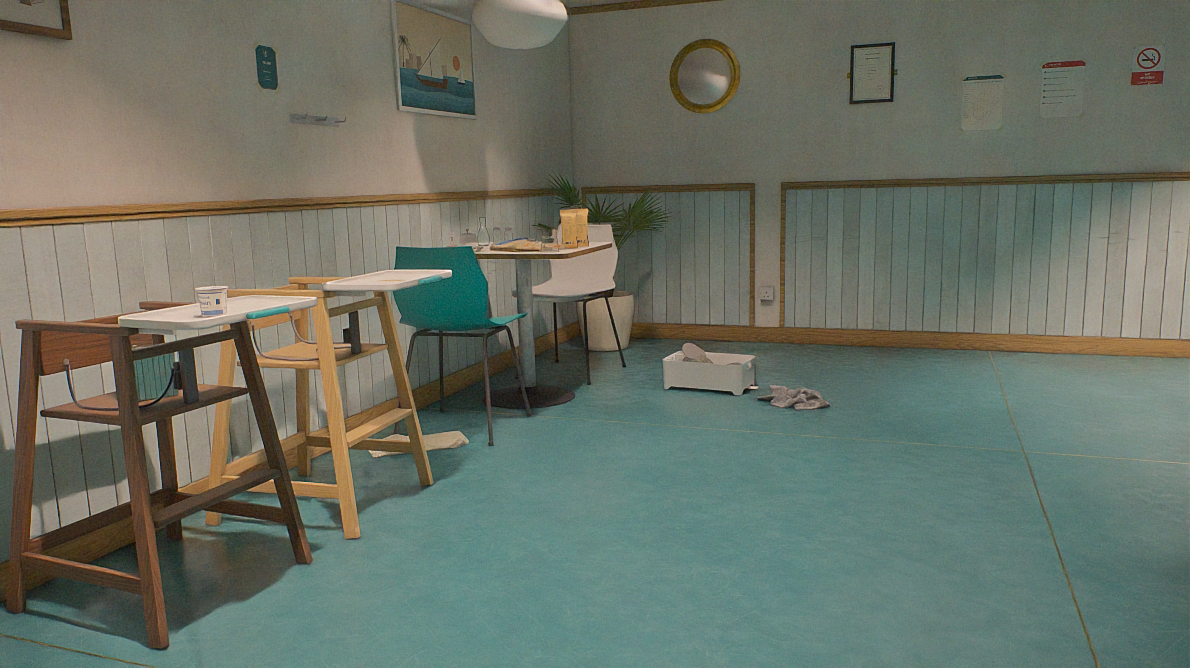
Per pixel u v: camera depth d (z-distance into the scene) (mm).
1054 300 5070
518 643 2037
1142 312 4928
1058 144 4938
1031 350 5149
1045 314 5098
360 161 3723
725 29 5458
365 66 3732
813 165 5412
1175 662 1889
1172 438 3446
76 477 2511
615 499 2943
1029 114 4962
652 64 5651
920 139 5179
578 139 5908
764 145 5494
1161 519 2657
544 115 5483
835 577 2329
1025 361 4909
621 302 5454
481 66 4693
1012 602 2169
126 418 2037
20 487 2203
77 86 2478
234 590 2347
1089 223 4944
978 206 5125
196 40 2872
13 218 2297
